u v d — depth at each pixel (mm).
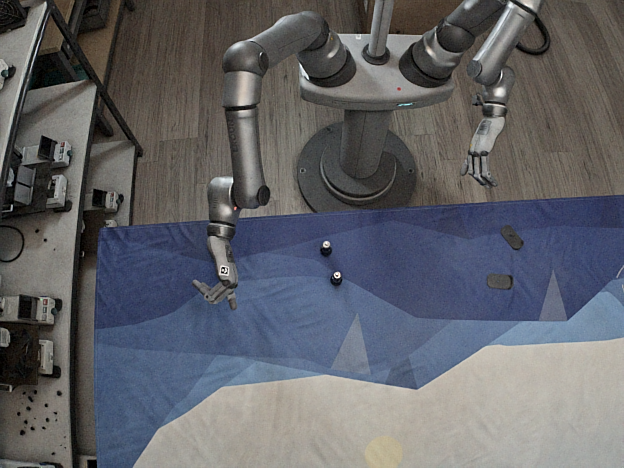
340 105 1442
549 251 1256
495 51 997
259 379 1151
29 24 1212
